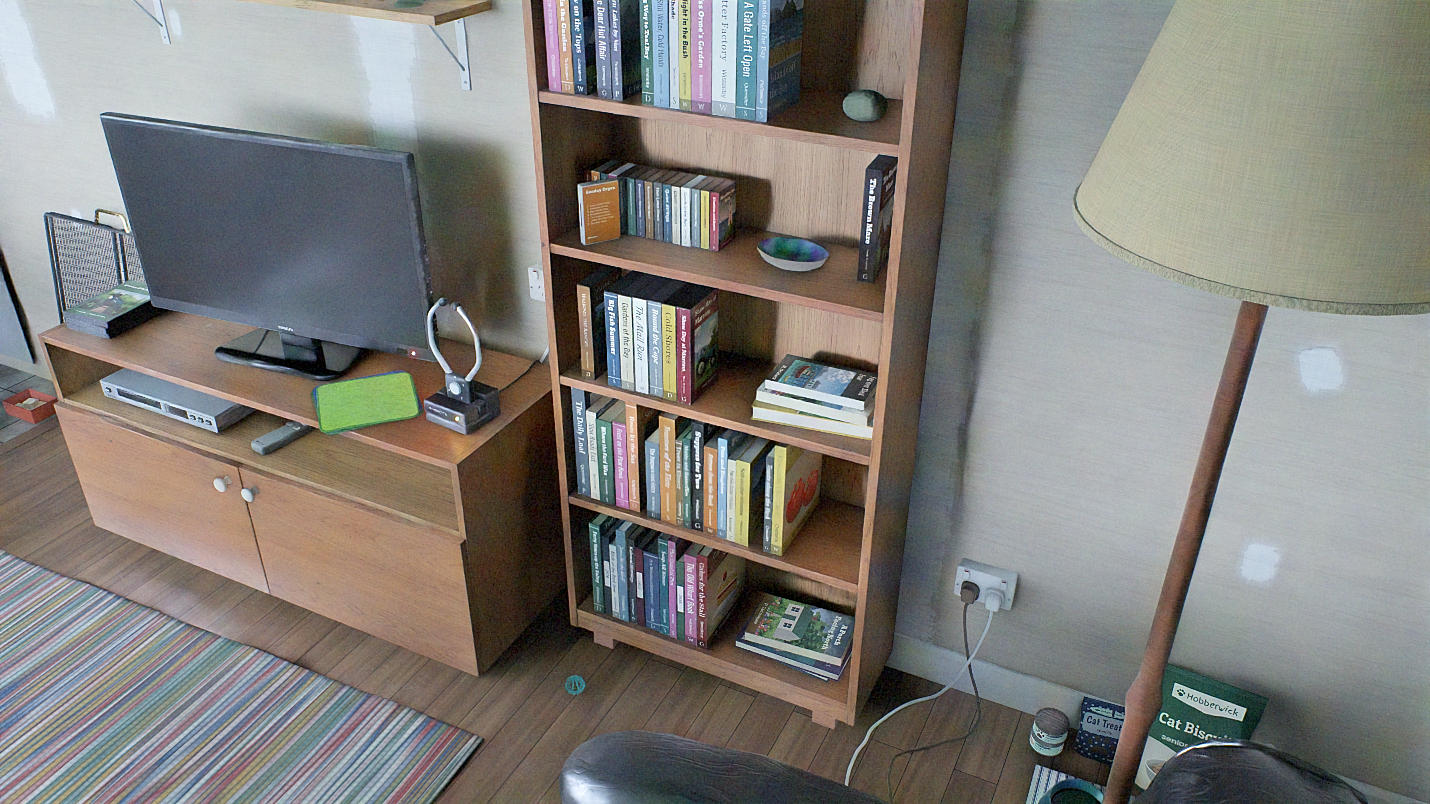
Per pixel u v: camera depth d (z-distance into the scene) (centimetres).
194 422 244.3
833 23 180.3
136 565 267.8
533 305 239.8
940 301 196.6
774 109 171.2
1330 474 179.9
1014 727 225.8
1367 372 170.1
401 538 219.4
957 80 174.7
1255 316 115.8
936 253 189.1
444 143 230.2
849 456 189.7
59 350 252.0
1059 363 191.9
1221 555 194.9
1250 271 96.7
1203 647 205.0
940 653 232.5
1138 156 104.3
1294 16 91.9
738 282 183.7
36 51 274.3
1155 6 160.0
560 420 216.2
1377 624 188.0
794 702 223.8
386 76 228.9
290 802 207.6
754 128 169.3
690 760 140.3
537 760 217.4
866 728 225.3
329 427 214.0
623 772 140.2
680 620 229.7
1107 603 209.9
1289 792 98.8
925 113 162.3
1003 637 224.5
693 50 169.4
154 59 257.1
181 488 247.2
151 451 245.7
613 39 174.8
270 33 237.6
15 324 331.2
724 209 192.7
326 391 225.5
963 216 187.4
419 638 232.7
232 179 221.5
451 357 240.3
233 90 250.3
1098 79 168.0
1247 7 94.6
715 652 229.6
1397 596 184.2
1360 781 203.3
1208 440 124.4
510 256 236.3
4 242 319.2
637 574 229.2
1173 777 103.2
